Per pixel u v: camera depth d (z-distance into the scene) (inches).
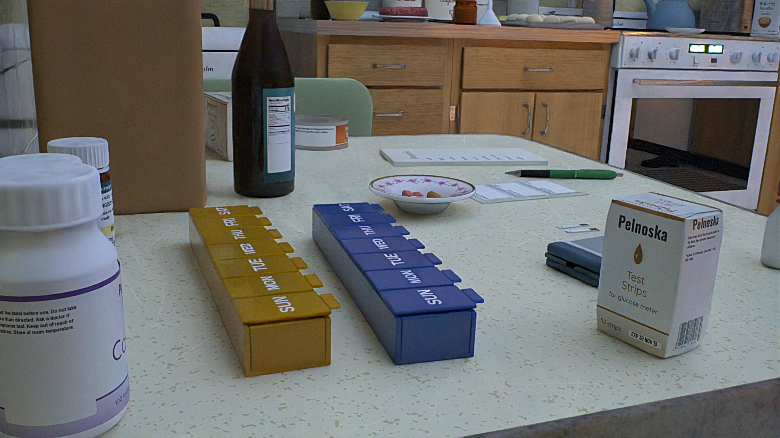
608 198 29.48
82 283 10.89
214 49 84.73
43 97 22.77
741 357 15.38
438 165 34.86
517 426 12.50
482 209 27.05
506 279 19.72
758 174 112.18
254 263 16.83
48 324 10.66
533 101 96.36
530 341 15.90
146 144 24.29
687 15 115.55
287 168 27.66
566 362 14.95
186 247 21.51
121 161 24.16
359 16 87.71
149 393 13.16
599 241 20.89
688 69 104.53
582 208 27.71
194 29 23.80
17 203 10.31
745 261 21.92
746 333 16.63
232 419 12.42
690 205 15.38
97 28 22.88
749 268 21.27
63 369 10.93
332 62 85.85
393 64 88.46
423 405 13.10
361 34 85.55
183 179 24.98
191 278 19.00
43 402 10.94
